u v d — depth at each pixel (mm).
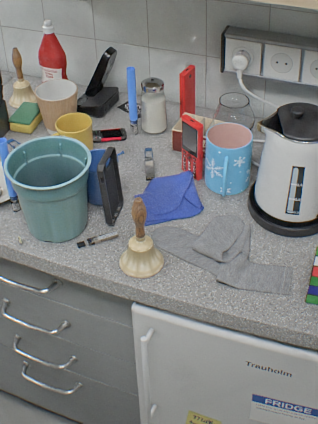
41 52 1534
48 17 1588
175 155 1361
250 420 1121
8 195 1253
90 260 1097
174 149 1373
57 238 1132
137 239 1047
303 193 1069
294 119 1059
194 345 1055
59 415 1713
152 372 1164
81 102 1537
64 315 1258
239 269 1042
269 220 1136
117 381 1323
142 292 1033
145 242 1050
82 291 1179
